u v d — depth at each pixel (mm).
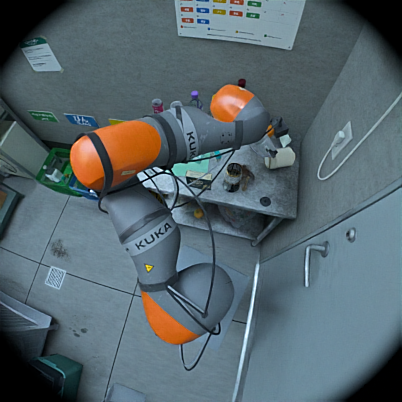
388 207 396
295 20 603
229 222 1480
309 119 966
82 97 1163
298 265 823
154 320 485
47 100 1240
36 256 1625
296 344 660
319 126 877
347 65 667
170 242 479
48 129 1568
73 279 1556
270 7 587
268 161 931
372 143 482
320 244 676
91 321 1439
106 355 1350
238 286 907
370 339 350
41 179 1820
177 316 474
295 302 764
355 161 551
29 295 1502
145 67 907
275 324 916
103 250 1643
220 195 933
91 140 370
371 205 455
